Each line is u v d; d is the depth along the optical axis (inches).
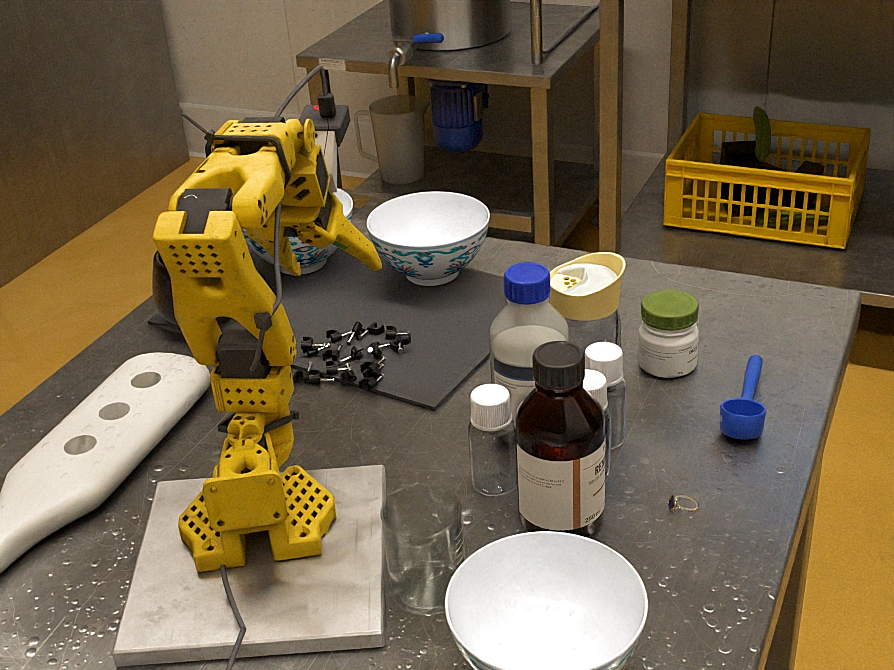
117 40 131.92
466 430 37.02
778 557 31.23
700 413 36.98
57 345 111.05
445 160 126.90
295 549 31.33
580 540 28.88
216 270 28.52
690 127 106.95
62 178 127.49
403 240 46.27
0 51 116.31
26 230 123.78
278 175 30.67
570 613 29.03
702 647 28.72
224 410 32.45
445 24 104.62
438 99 112.66
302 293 45.01
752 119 107.83
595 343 34.91
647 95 121.00
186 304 29.78
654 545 31.95
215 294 29.42
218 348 31.55
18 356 109.79
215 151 31.81
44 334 112.99
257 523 30.25
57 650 30.03
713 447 35.46
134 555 32.98
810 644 73.47
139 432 36.44
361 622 29.38
